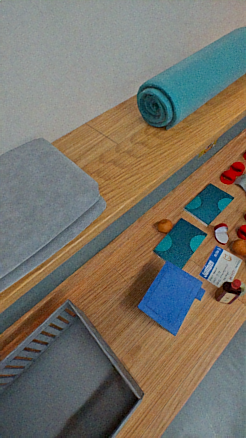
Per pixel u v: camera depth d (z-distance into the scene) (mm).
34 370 703
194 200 1026
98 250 863
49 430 614
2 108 362
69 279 810
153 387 650
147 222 986
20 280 280
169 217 1003
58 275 768
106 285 849
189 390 636
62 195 293
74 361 705
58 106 426
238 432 1169
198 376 653
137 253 915
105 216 325
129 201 339
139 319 764
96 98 473
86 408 633
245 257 851
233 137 1179
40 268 287
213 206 993
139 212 918
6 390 680
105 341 722
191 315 752
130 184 358
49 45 357
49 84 391
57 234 276
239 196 1027
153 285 705
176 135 421
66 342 740
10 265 248
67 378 680
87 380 672
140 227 965
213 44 458
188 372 661
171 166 372
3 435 618
